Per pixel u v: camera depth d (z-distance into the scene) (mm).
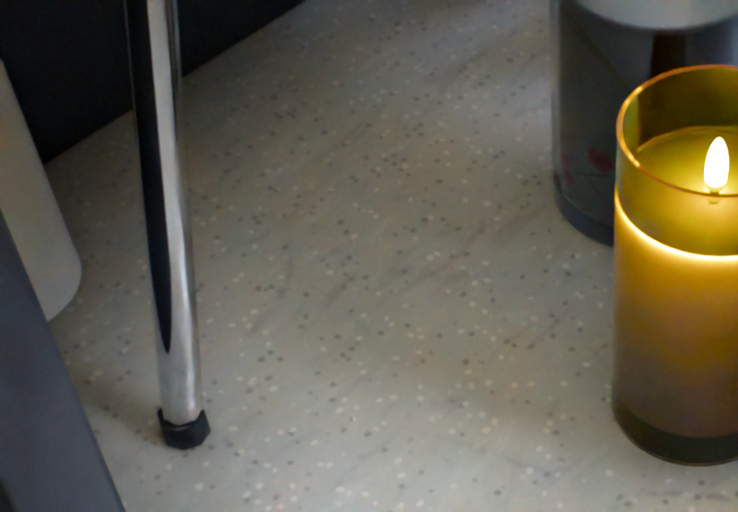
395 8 821
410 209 709
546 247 690
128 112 762
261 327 658
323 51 795
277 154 738
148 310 666
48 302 655
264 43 800
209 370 641
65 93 721
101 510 426
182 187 522
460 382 635
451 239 695
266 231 700
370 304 667
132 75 486
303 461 607
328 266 684
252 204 713
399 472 602
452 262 684
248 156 737
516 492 595
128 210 711
